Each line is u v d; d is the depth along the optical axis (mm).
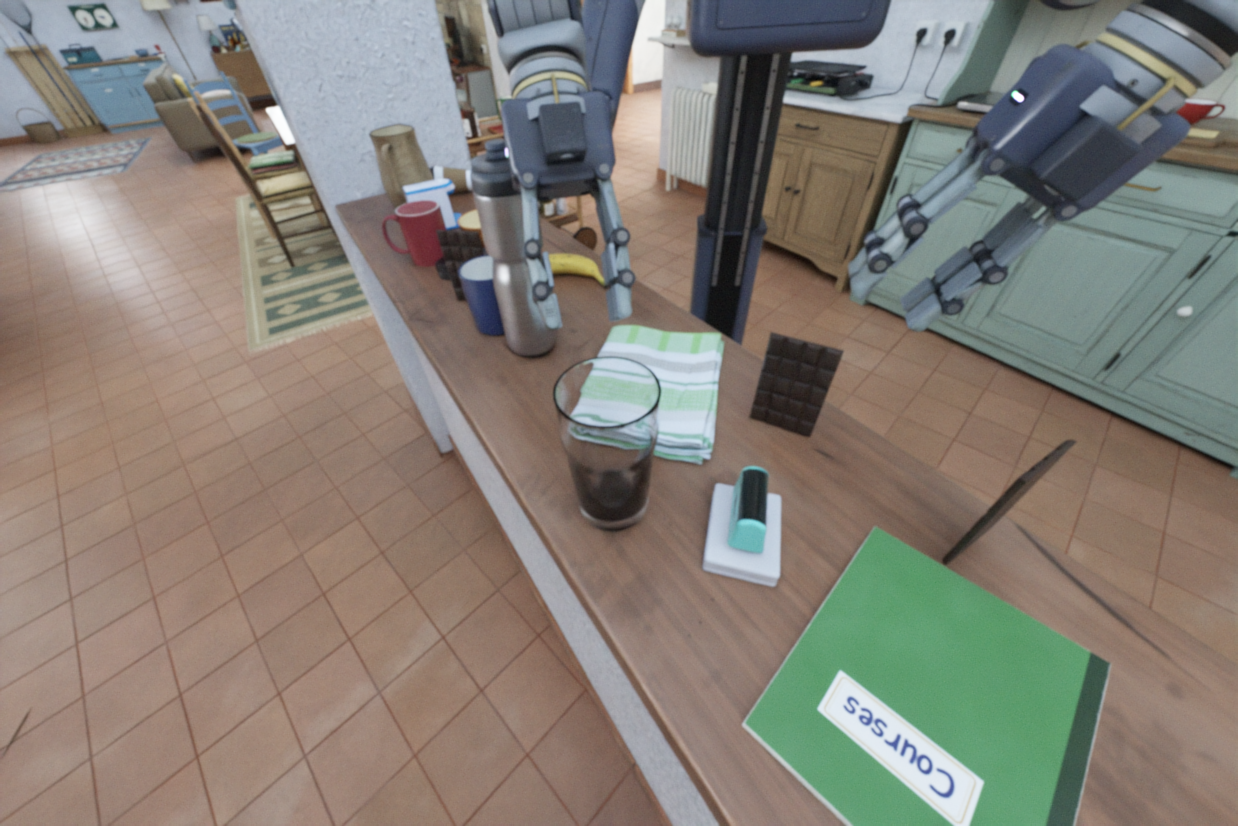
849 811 286
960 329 2130
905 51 2252
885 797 290
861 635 359
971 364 2089
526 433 549
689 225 3369
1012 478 1635
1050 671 335
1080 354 1796
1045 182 286
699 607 390
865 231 2363
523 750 1139
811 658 349
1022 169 300
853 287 390
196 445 1981
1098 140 265
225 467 1879
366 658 1314
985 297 1984
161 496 1787
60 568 1580
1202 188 1390
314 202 3548
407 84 1119
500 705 1211
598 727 1164
